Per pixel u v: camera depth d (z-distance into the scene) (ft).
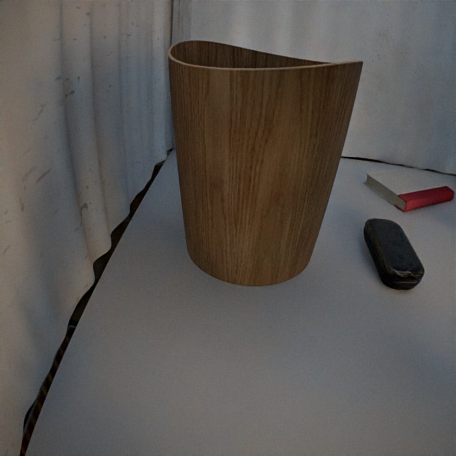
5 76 0.724
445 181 2.797
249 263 1.470
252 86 1.000
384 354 1.241
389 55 2.442
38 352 1.025
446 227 2.092
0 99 0.722
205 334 1.322
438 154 2.911
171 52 1.260
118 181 1.826
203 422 1.001
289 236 1.405
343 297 1.520
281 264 1.501
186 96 1.142
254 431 0.980
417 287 1.578
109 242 1.724
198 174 1.303
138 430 0.952
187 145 1.273
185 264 1.672
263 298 1.504
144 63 1.935
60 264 1.236
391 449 0.886
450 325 1.351
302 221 1.384
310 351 1.265
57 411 0.957
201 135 1.186
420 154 2.895
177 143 1.358
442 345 1.255
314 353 1.257
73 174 1.262
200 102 1.108
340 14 2.286
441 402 1.016
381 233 1.765
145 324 1.343
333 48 2.477
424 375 1.135
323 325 1.379
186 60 1.438
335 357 1.239
